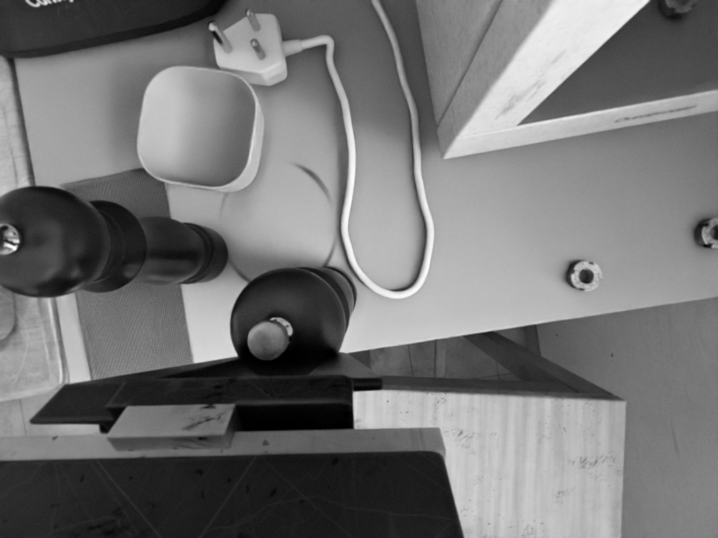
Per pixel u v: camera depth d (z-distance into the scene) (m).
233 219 0.296
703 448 0.570
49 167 0.303
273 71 0.267
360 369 0.089
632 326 0.684
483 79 0.168
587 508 0.325
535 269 0.284
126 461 0.057
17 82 0.306
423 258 0.285
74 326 0.305
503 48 0.143
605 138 0.280
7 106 0.303
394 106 0.288
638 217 0.280
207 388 0.066
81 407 0.067
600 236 0.281
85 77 0.300
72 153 0.302
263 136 0.293
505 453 0.328
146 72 0.298
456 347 1.179
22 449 0.060
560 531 0.326
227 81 0.259
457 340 1.179
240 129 0.288
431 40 0.244
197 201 0.297
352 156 0.279
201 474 0.055
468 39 0.178
